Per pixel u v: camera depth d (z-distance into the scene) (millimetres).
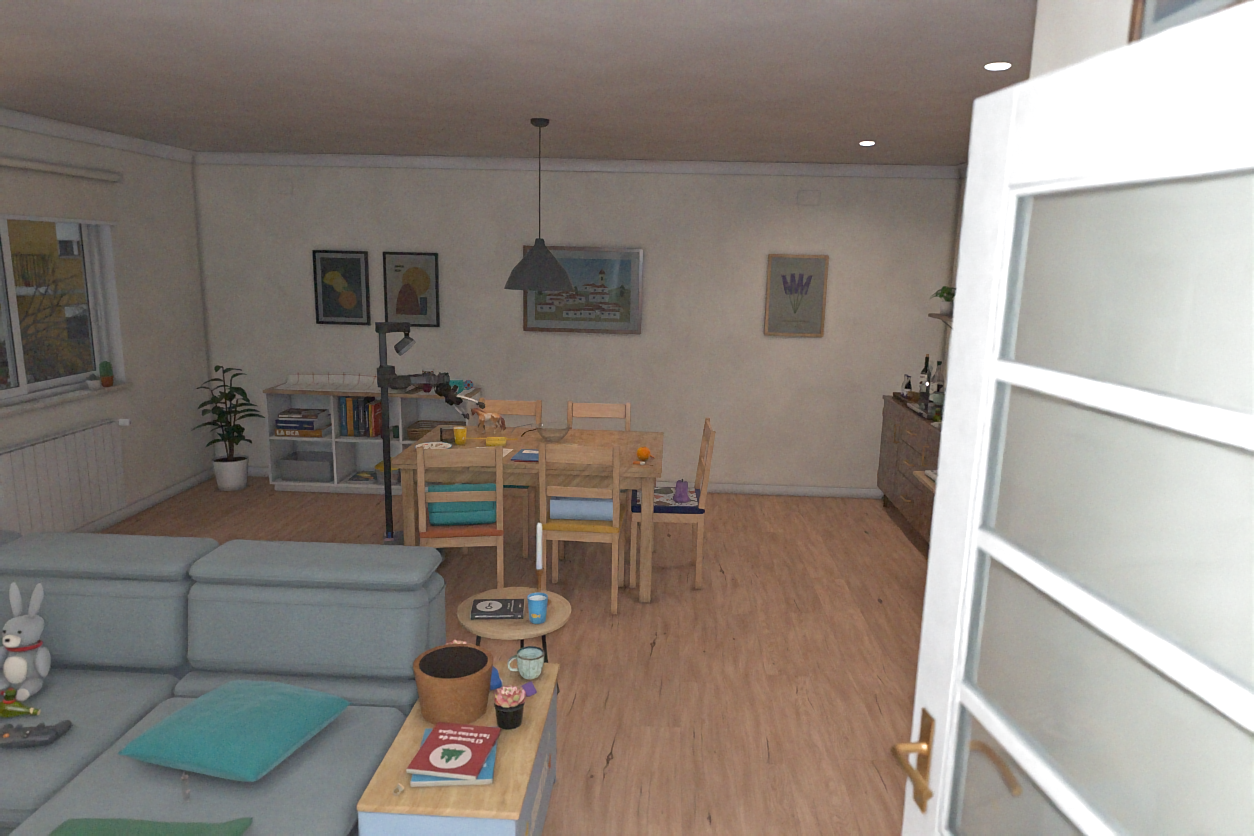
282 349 6412
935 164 5838
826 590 4597
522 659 2650
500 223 6145
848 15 2361
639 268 6136
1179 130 815
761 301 6166
